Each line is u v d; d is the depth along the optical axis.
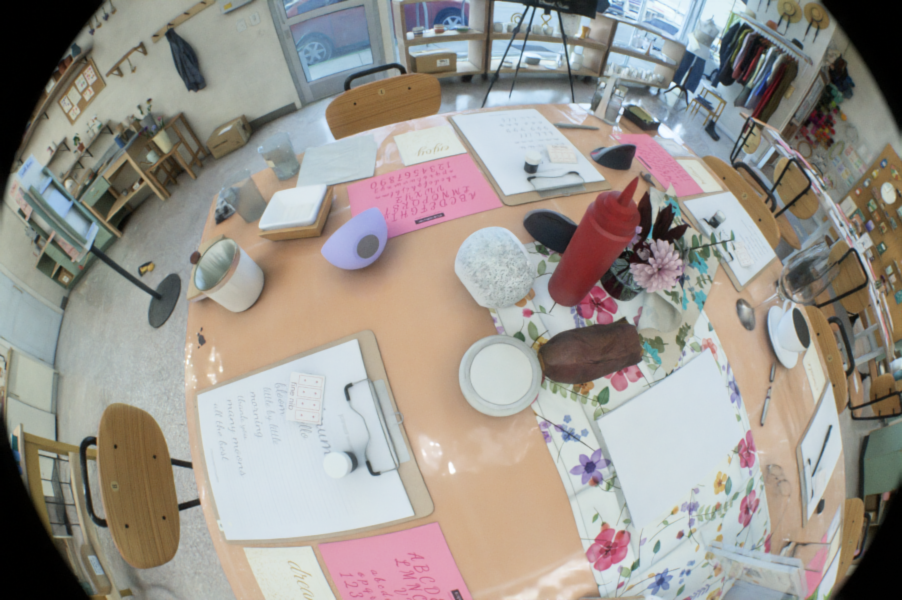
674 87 2.562
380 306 0.370
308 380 0.311
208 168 1.816
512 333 0.353
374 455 0.286
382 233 0.348
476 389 0.285
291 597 0.190
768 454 0.253
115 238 1.533
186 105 1.359
